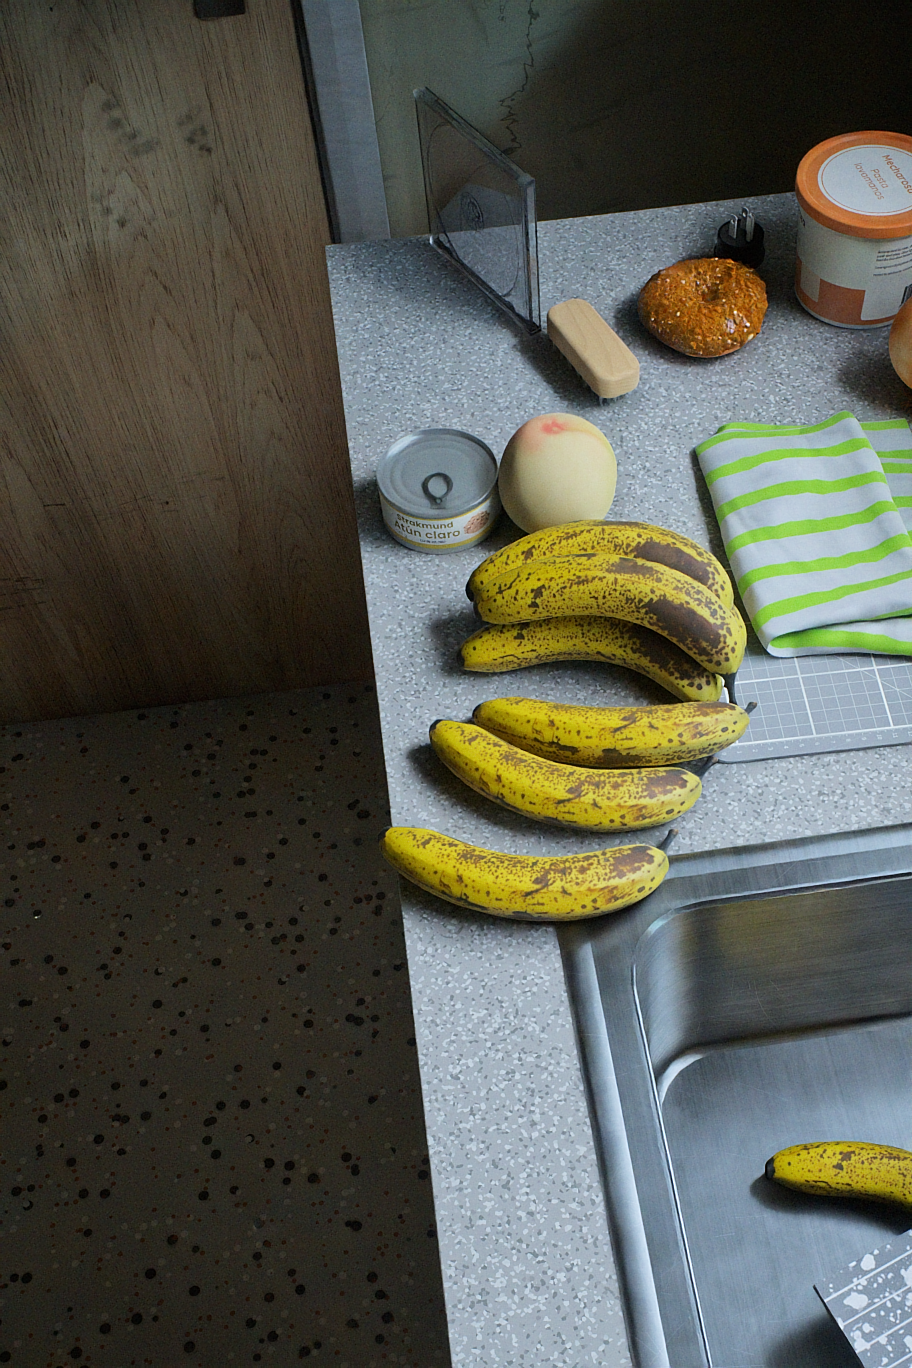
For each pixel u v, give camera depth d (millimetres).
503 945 887
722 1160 994
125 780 2085
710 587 948
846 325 1166
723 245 1173
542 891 863
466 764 920
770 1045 1037
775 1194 981
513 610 945
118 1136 1807
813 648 988
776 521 1032
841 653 995
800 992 997
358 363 1159
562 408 1129
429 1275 1711
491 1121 828
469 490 1037
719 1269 955
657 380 1143
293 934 1950
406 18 1400
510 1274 783
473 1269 785
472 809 939
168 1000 1903
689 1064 1030
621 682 990
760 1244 963
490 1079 841
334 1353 1667
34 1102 1833
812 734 961
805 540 1025
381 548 1058
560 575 929
